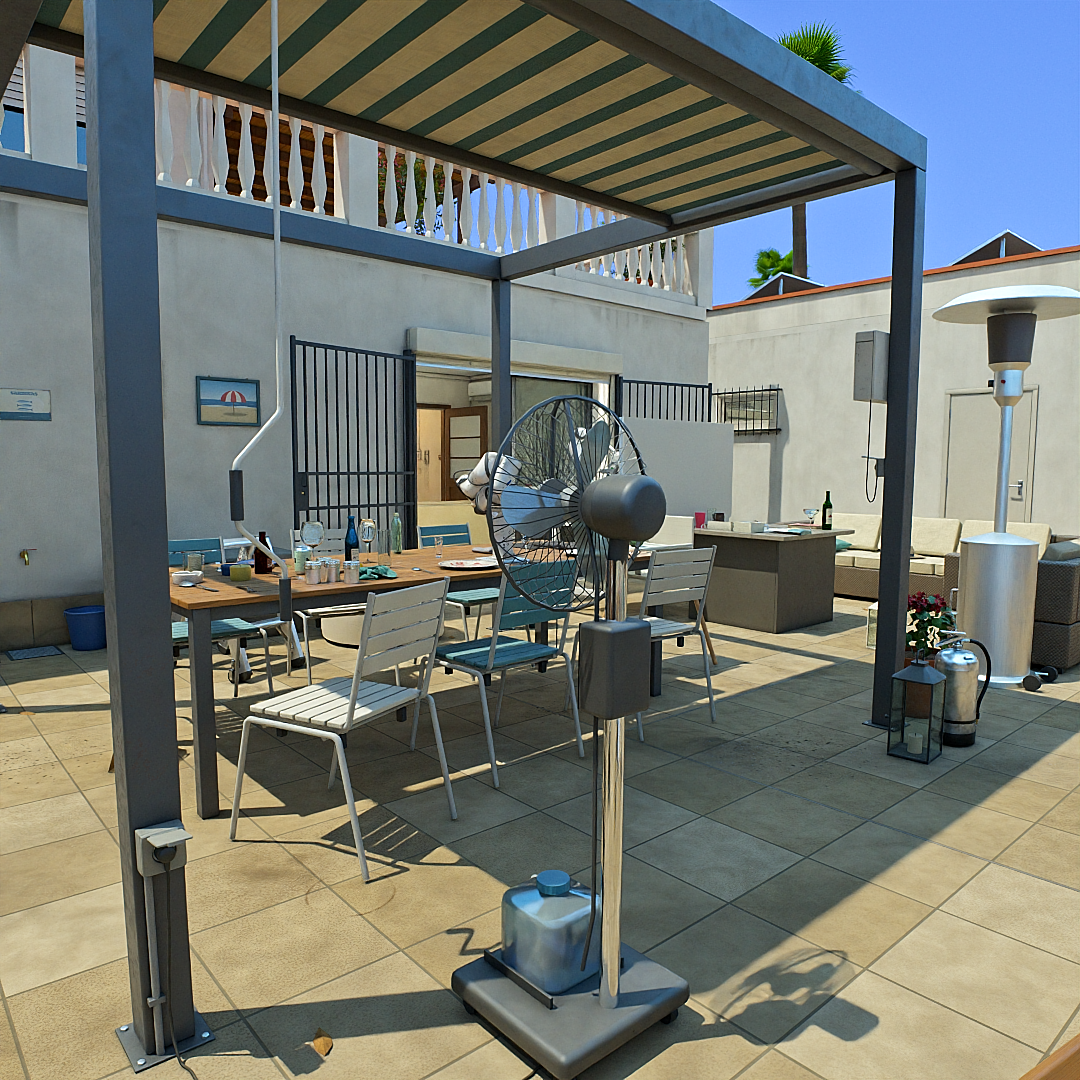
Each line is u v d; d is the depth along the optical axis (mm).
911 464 3593
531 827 2672
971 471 8780
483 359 7269
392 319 6737
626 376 8640
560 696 4206
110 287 1439
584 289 8084
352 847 2519
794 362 10333
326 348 6027
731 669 4778
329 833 2614
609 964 1609
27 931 2022
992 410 8572
